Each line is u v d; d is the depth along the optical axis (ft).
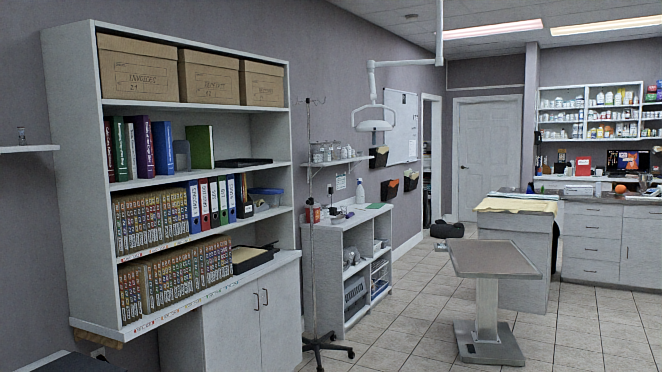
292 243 9.672
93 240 5.963
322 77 12.618
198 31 8.433
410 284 15.630
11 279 5.772
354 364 10.451
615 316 12.644
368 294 13.107
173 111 7.934
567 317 12.658
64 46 5.730
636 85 20.147
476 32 17.618
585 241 14.791
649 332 11.642
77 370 5.537
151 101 6.264
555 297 14.127
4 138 5.636
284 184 9.575
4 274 5.698
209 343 7.377
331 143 12.087
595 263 14.734
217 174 7.486
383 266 14.702
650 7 14.460
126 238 6.014
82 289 6.231
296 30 11.359
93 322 6.205
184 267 6.970
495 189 24.448
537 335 11.633
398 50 17.881
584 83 21.120
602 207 14.434
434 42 19.455
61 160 6.080
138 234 6.175
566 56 21.332
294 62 11.337
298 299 9.771
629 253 14.239
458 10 14.149
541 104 21.281
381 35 16.275
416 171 19.513
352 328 12.319
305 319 12.142
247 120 9.738
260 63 8.424
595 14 15.197
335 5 13.120
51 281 6.219
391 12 14.171
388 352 10.956
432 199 24.420
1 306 5.683
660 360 10.276
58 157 6.104
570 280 15.366
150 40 6.460
